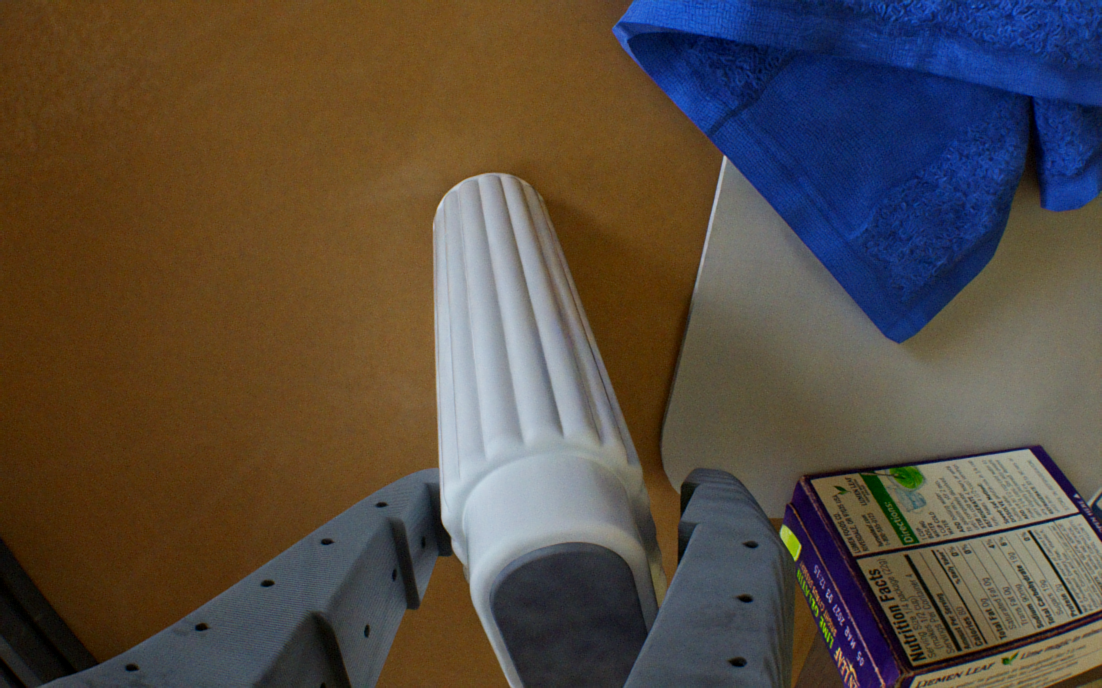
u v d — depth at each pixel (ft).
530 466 0.313
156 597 0.732
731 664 0.238
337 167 0.567
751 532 0.307
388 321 0.628
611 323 0.653
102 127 0.524
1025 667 0.569
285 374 0.638
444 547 0.375
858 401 0.711
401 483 0.362
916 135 0.576
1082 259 0.675
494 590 0.288
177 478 0.670
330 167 0.567
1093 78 0.510
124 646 0.762
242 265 0.591
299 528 0.710
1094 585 0.589
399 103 0.552
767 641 0.247
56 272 0.569
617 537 0.289
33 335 0.589
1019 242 0.657
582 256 0.624
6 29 0.471
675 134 0.587
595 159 0.589
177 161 0.547
